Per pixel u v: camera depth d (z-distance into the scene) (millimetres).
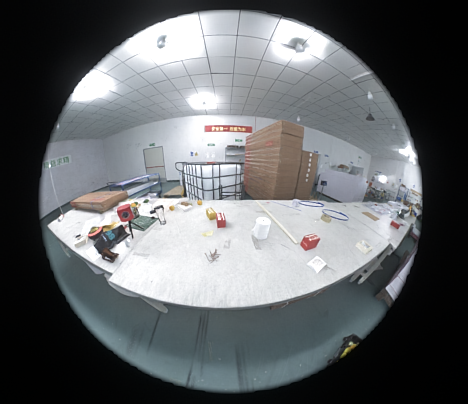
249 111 4074
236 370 239
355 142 4287
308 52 670
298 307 677
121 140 4470
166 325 517
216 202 1320
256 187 2829
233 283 425
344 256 474
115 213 919
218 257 570
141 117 3444
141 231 712
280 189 2049
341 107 1942
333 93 1525
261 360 303
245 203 1309
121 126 3597
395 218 656
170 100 2737
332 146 5142
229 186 1999
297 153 1798
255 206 1232
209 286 406
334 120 2979
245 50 992
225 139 5069
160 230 755
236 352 383
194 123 4636
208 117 4556
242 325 597
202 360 304
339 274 375
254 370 229
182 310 679
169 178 5744
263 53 1015
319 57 670
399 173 2590
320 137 4956
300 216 1009
